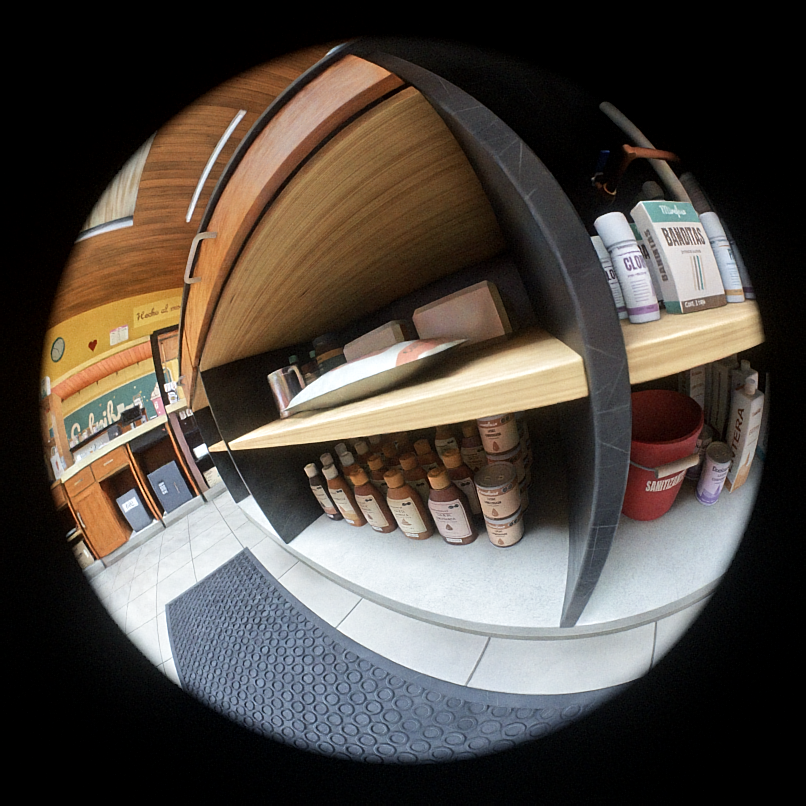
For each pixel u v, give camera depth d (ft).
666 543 0.434
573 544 0.658
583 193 1.001
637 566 0.485
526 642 0.625
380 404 0.587
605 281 0.221
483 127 0.182
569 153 0.651
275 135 0.299
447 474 1.311
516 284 1.739
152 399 6.928
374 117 0.245
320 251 0.892
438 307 1.198
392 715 0.309
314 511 2.272
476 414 0.438
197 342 1.150
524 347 0.650
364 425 0.604
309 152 0.342
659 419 0.865
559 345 0.472
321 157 0.352
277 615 1.179
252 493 1.765
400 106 0.215
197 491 4.574
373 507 1.685
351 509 1.902
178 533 2.954
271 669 0.572
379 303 2.280
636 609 0.280
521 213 0.310
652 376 0.230
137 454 3.447
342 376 0.797
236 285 0.789
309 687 0.485
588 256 0.220
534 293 0.899
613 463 0.291
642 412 0.984
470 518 1.310
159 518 3.193
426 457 1.864
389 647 0.873
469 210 0.879
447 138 0.363
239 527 3.011
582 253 0.224
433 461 1.851
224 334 1.199
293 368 1.554
